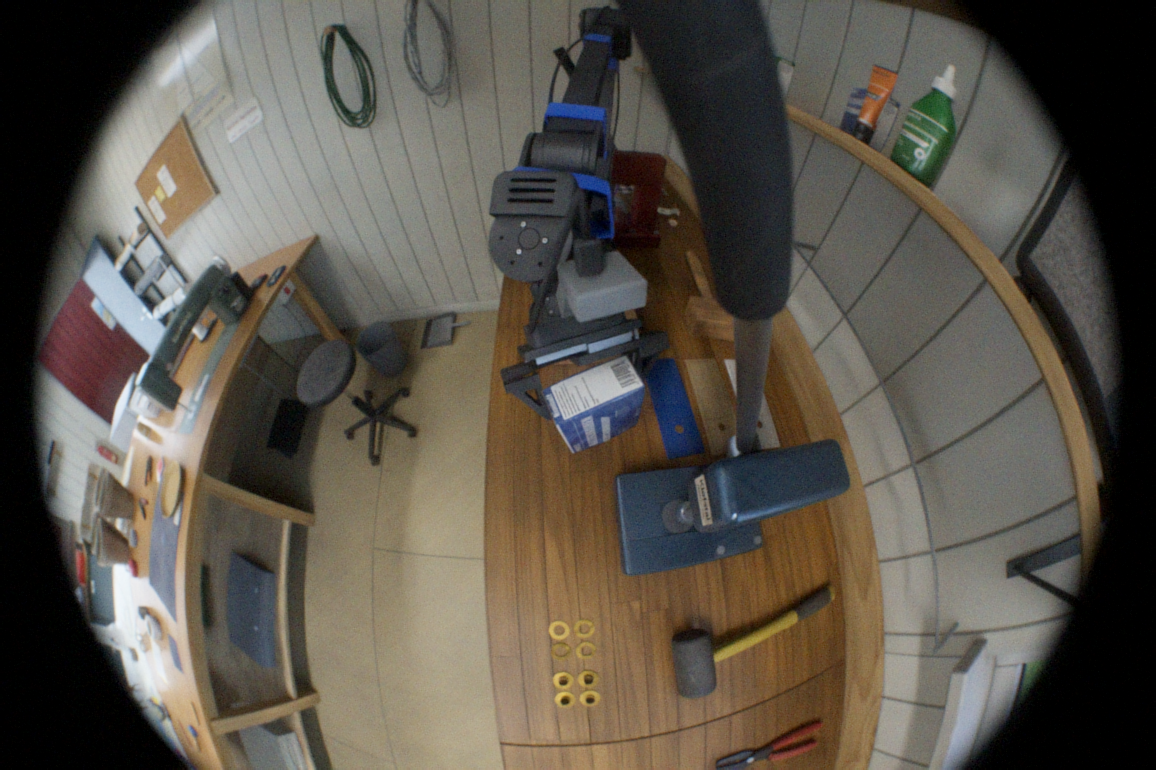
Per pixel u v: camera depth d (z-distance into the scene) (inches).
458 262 60.09
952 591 5.01
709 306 23.32
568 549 16.20
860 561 12.46
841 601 12.90
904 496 10.59
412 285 63.47
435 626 38.01
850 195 12.66
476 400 60.83
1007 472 3.72
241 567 27.67
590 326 9.82
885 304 12.18
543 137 7.98
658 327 24.91
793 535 16.01
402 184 42.11
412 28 17.64
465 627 38.55
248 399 50.01
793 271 20.85
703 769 7.47
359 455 53.36
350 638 33.69
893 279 11.16
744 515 7.99
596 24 9.35
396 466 52.80
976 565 4.10
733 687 10.98
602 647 13.10
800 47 9.50
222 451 39.16
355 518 46.54
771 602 13.81
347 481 50.23
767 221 2.08
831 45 6.91
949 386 7.97
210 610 20.94
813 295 18.95
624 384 10.06
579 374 10.38
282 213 37.79
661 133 38.86
